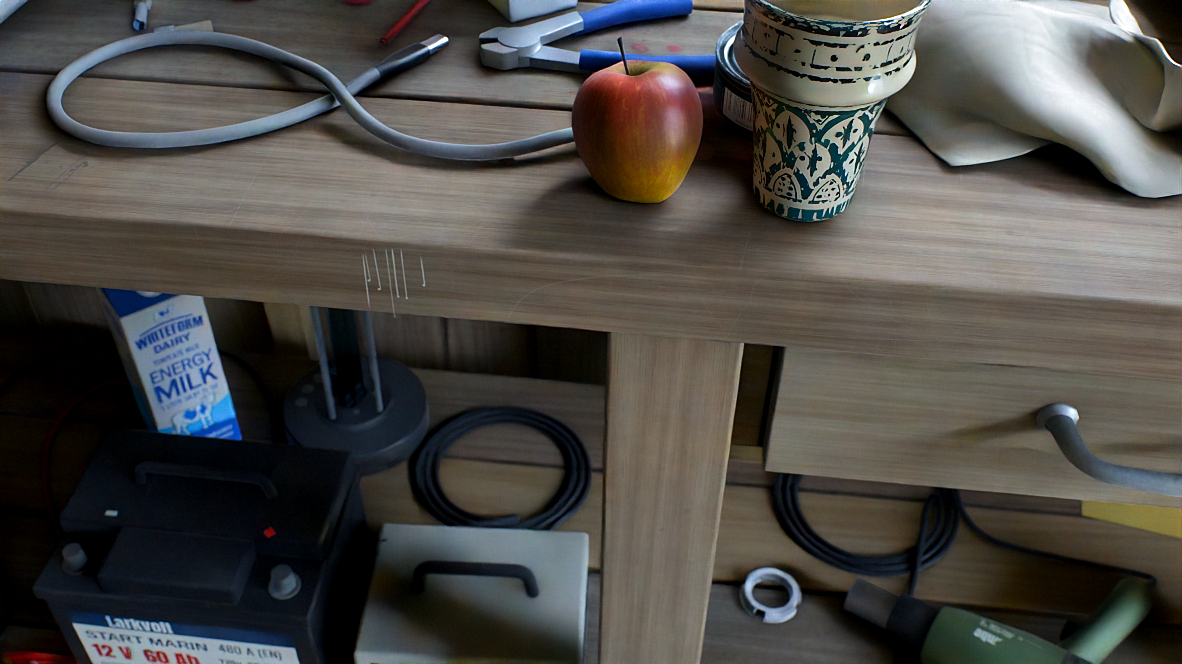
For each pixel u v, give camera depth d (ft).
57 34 2.176
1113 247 1.749
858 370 1.978
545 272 1.737
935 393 1.994
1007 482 2.123
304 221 1.762
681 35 2.208
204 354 3.983
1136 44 1.992
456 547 3.437
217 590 3.116
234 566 3.166
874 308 1.715
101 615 3.257
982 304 1.687
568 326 1.806
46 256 1.826
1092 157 1.850
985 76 1.910
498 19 2.243
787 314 1.741
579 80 2.079
